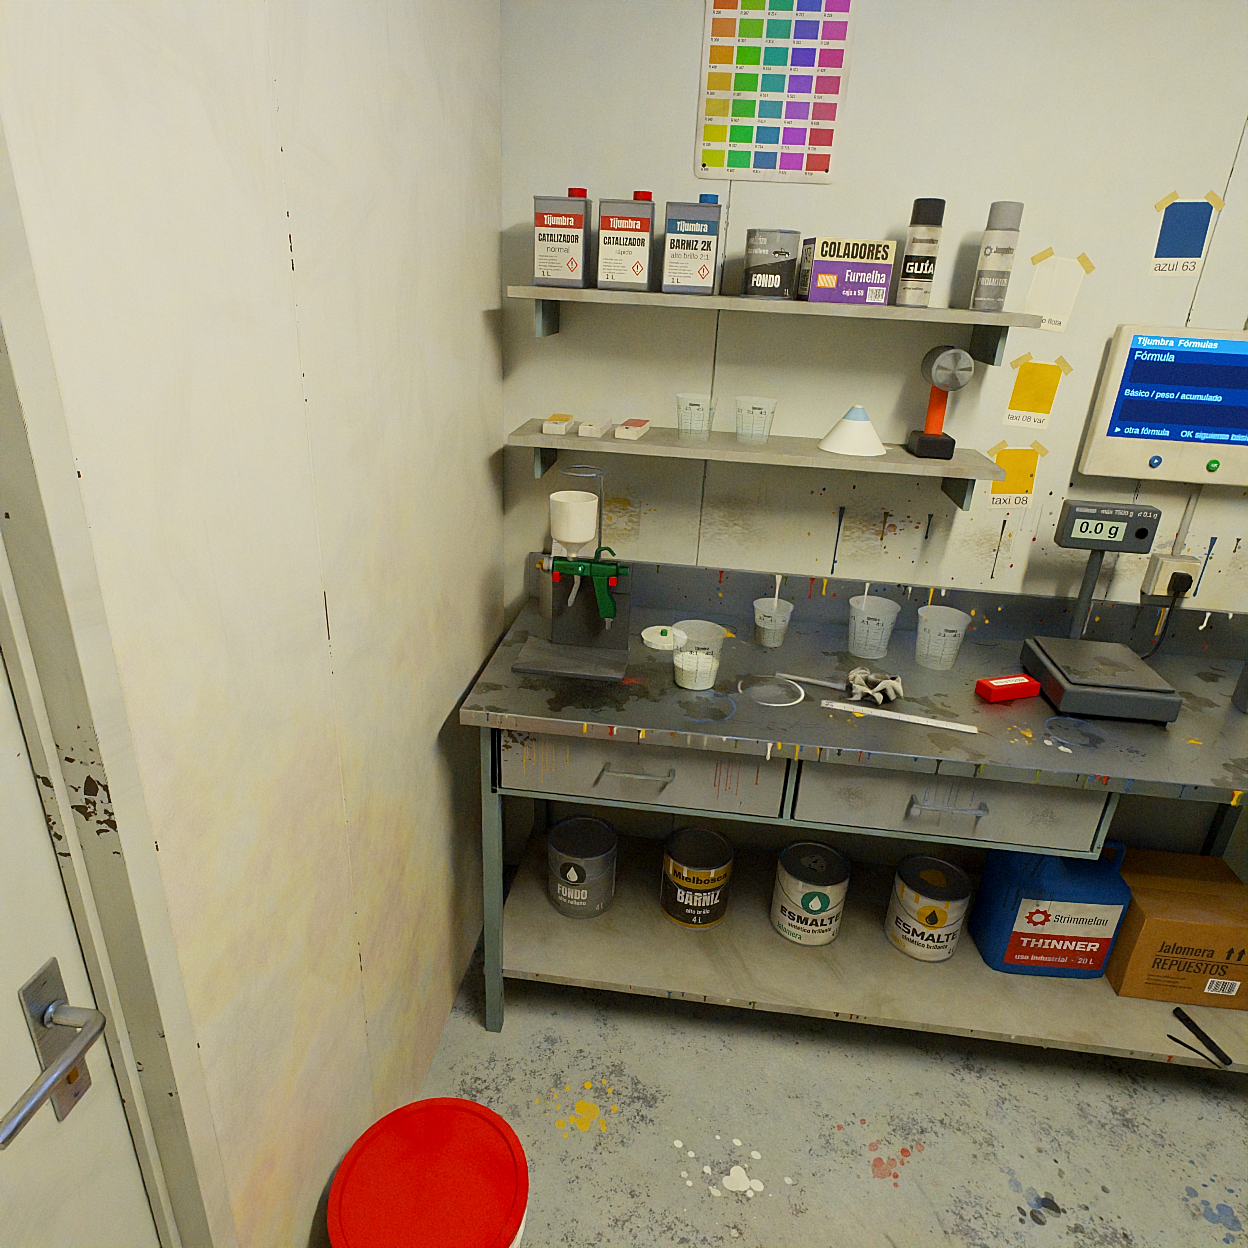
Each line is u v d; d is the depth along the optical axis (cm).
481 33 159.2
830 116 170.4
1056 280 177.2
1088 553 198.6
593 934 205.1
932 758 153.2
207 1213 98.2
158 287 75.1
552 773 168.5
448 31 141.7
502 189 182.9
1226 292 174.6
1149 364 174.6
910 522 200.7
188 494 82.2
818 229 178.8
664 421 198.2
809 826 166.6
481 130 164.7
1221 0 156.3
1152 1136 182.9
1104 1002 193.4
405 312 134.0
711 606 212.8
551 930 205.6
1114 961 197.3
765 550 207.5
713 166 176.2
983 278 165.6
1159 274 174.6
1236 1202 170.3
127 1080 88.1
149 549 77.1
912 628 208.8
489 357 185.2
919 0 161.6
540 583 202.8
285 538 102.1
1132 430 180.0
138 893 80.1
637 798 168.5
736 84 170.1
